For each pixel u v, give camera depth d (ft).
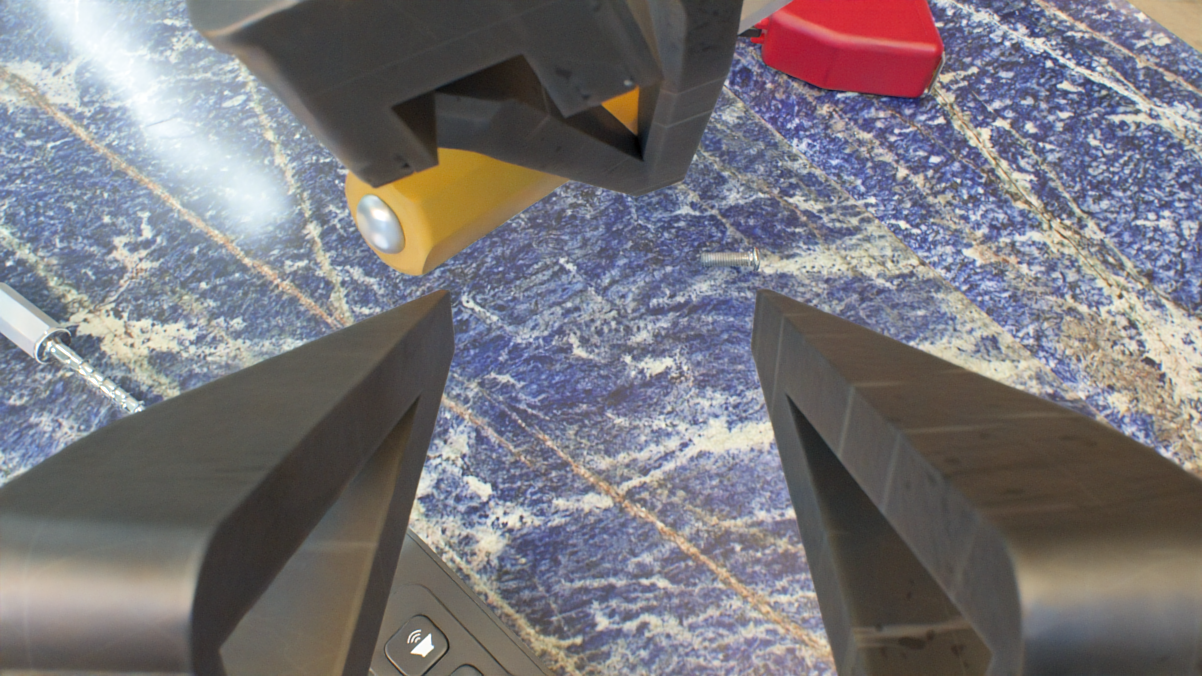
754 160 1.427
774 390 0.447
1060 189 1.420
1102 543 0.238
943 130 1.461
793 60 1.459
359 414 0.351
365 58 0.304
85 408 1.229
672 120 0.543
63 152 1.399
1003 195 1.413
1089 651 0.233
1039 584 0.233
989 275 1.353
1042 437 0.293
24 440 1.209
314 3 0.284
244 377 0.349
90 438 0.295
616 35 0.308
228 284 1.312
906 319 1.319
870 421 0.326
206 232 1.347
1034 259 1.367
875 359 0.365
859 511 0.390
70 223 1.347
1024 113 1.480
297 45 0.296
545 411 1.246
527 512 1.188
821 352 0.376
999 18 1.564
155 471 0.276
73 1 1.524
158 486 0.267
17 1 1.521
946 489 0.271
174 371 1.255
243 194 1.376
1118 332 1.320
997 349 1.303
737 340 1.298
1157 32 1.562
